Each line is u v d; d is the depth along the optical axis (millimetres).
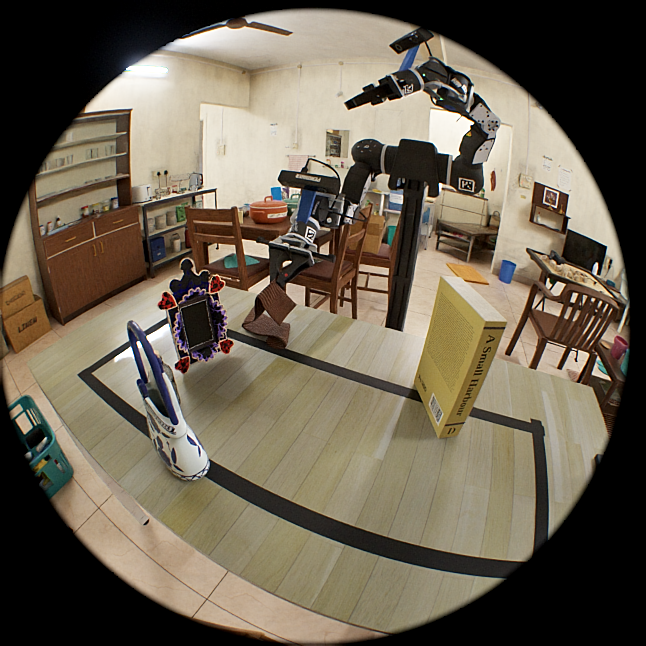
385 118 3290
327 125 3647
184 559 791
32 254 1831
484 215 4695
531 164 2710
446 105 472
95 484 971
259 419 436
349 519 303
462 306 359
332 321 694
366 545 272
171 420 289
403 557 255
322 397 484
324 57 3034
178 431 298
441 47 1654
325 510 313
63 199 1966
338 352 592
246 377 516
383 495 331
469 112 481
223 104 3486
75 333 594
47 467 809
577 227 2727
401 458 381
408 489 337
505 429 413
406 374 540
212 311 522
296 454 385
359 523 298
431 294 2866
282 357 571
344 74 3149
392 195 3520
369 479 353
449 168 712
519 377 529
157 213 3205
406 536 279
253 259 2041
